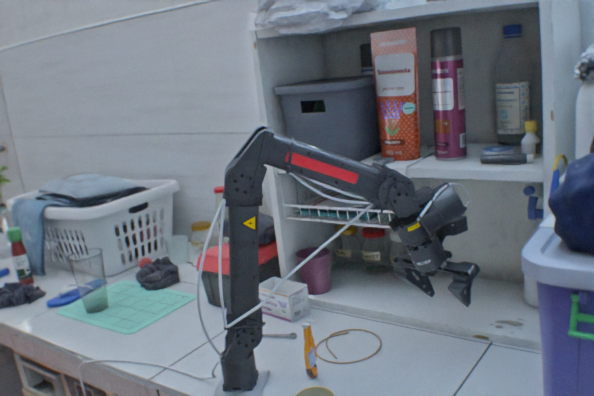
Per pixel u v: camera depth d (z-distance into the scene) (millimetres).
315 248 1362
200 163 1761
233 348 957
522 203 1207
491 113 1192
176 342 1212
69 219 1621
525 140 1029
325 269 1305
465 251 1314
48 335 1315
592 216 665
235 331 961
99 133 2018
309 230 1388
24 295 1514
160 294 1474
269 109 1236
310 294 1320
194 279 1556
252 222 920
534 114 1142
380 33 1118
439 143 1085
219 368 1089
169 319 1327
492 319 1113
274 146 894
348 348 1105
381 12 1013
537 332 1044
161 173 1882
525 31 1107
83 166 2132
